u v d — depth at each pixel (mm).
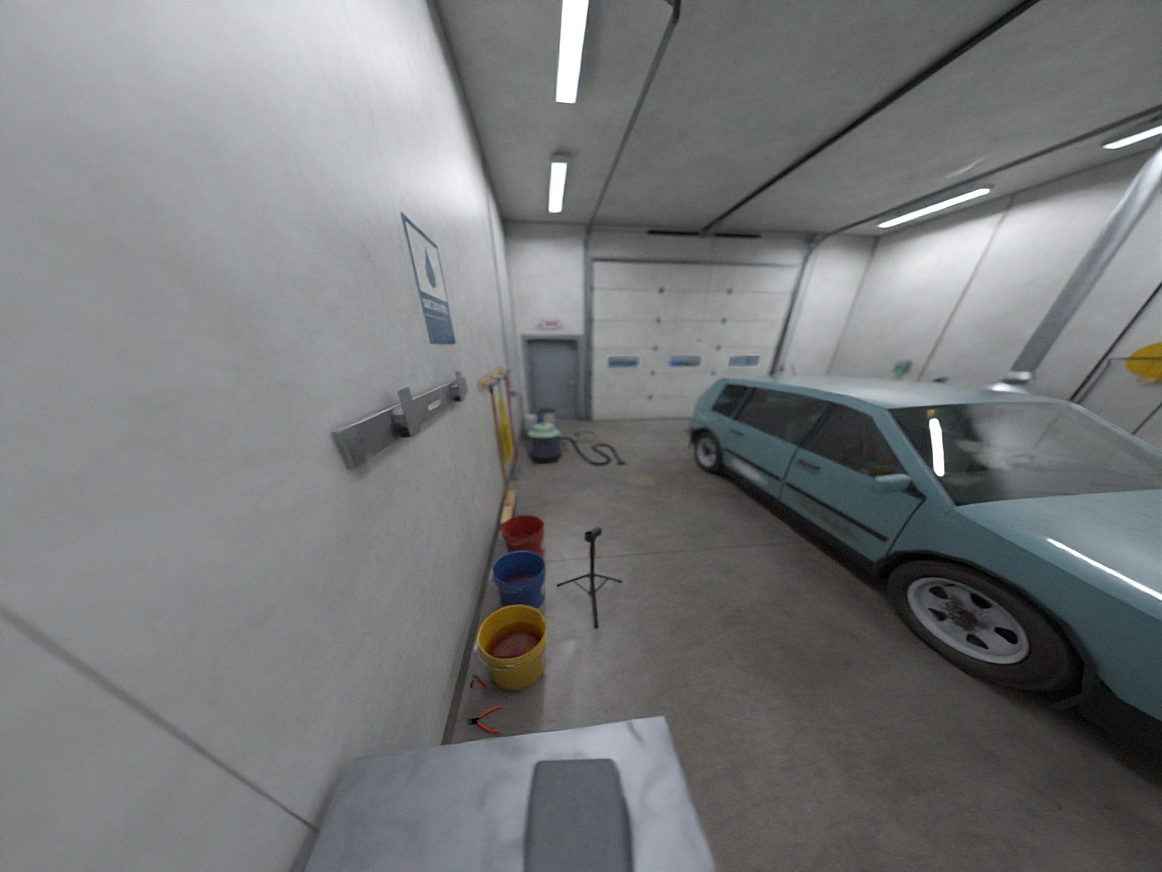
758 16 1833
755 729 1307
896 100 2466
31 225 294
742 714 1360
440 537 1300
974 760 1209
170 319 400
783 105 2517
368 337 856
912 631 1727
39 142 302
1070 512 1444
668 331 5880
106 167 349
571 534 2647
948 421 4316
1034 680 1284
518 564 2015
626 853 505
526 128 2782
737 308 5824
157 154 397
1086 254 3223
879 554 1864
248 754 462
